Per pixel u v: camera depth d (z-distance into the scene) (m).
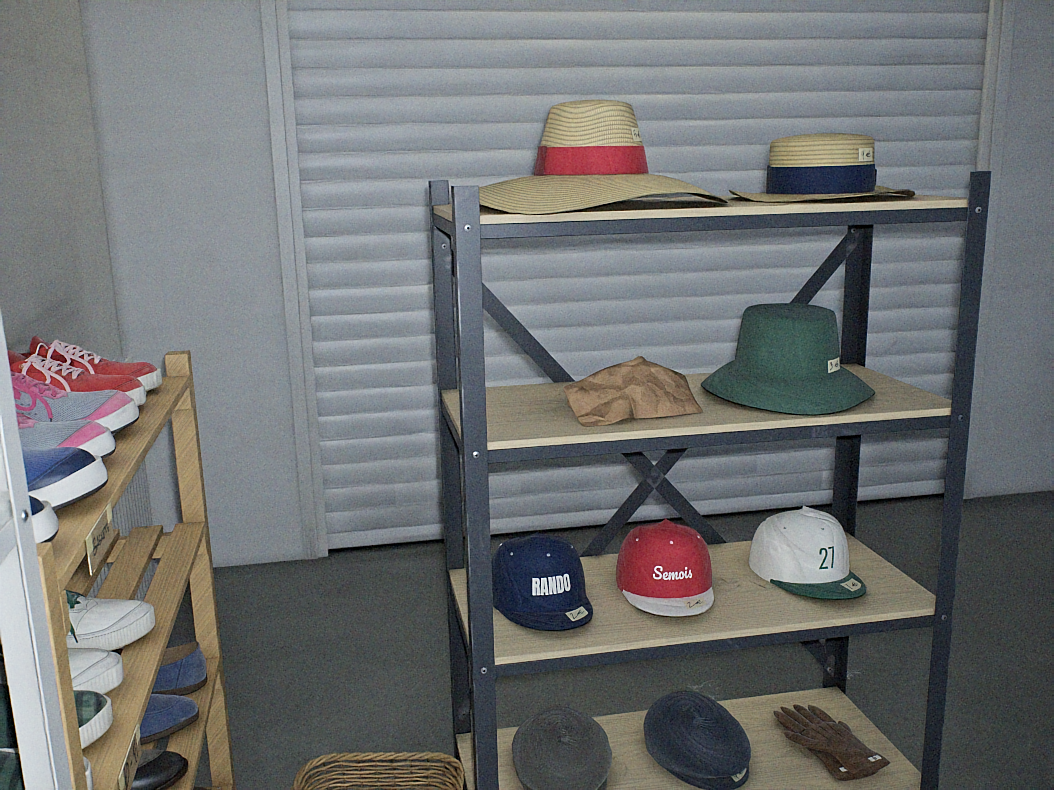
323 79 2.830
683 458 3.328
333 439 3.088
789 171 1.563
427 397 3.102
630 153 1.455
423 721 2.205
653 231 1.416
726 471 3.357
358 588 2.894
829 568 1.728
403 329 3.042
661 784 1.770
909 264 3.307
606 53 2.963
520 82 2.935
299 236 2.890
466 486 1.449
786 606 1.676
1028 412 3.488
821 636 1.626
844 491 1.979
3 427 0.697
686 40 3.002
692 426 1.502
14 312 1.940
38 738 0.784
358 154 2.898
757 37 3.045
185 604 2.815
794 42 3.062
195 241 2.837
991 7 3.135
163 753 1.397
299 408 2.995
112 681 1.132
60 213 2.317
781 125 3.113
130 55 2.696
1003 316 3.382
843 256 1.862
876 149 3.190
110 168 2.751
